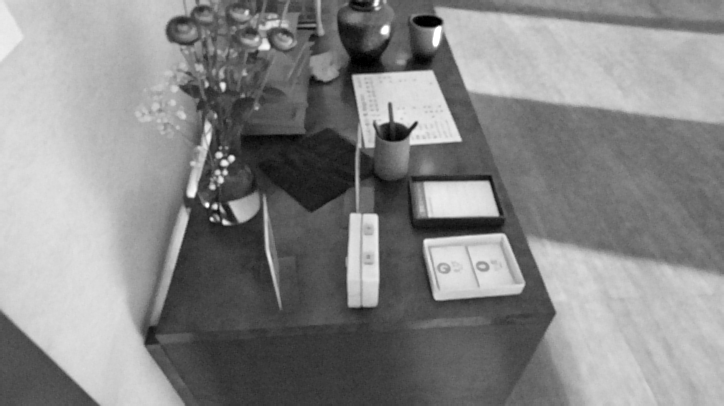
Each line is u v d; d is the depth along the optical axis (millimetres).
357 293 681
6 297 425
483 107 2849
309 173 923
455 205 852
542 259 2028
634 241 2103
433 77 1182
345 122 1046
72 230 528
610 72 3143
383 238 806
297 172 925
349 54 1211
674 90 2985
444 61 1242
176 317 696
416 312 704
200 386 807
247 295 724
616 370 1679
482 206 850
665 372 1677
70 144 532
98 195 586
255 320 693
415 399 912
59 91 516
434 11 1463
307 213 847
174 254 833
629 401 1603
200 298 720
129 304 656
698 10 3824
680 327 1803
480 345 767
